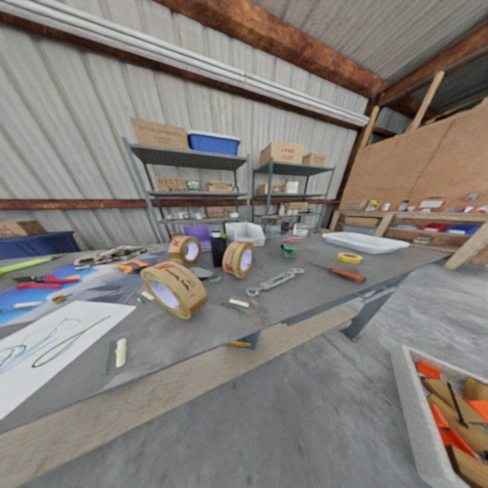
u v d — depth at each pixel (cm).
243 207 242.3
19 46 105.5
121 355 15.9
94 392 13.1
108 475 40.7
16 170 132.6
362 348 74.8
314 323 73.0
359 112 236.9
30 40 105.9
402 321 91.3
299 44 154.9
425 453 39.8
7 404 12.4
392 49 172.2
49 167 139.4
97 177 155.7
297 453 43.5
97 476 40.6
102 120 137.6
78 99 126.8
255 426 49.1
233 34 140.2
